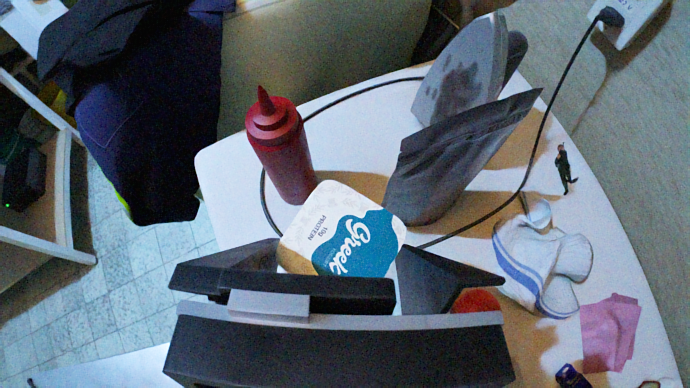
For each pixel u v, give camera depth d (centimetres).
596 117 39.8
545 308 31.8
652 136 30.4
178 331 6.9
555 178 42.7
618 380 31.2
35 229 96.1
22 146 120.3
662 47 23.0
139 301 111.4
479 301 31.0
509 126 23.0
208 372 6.2
